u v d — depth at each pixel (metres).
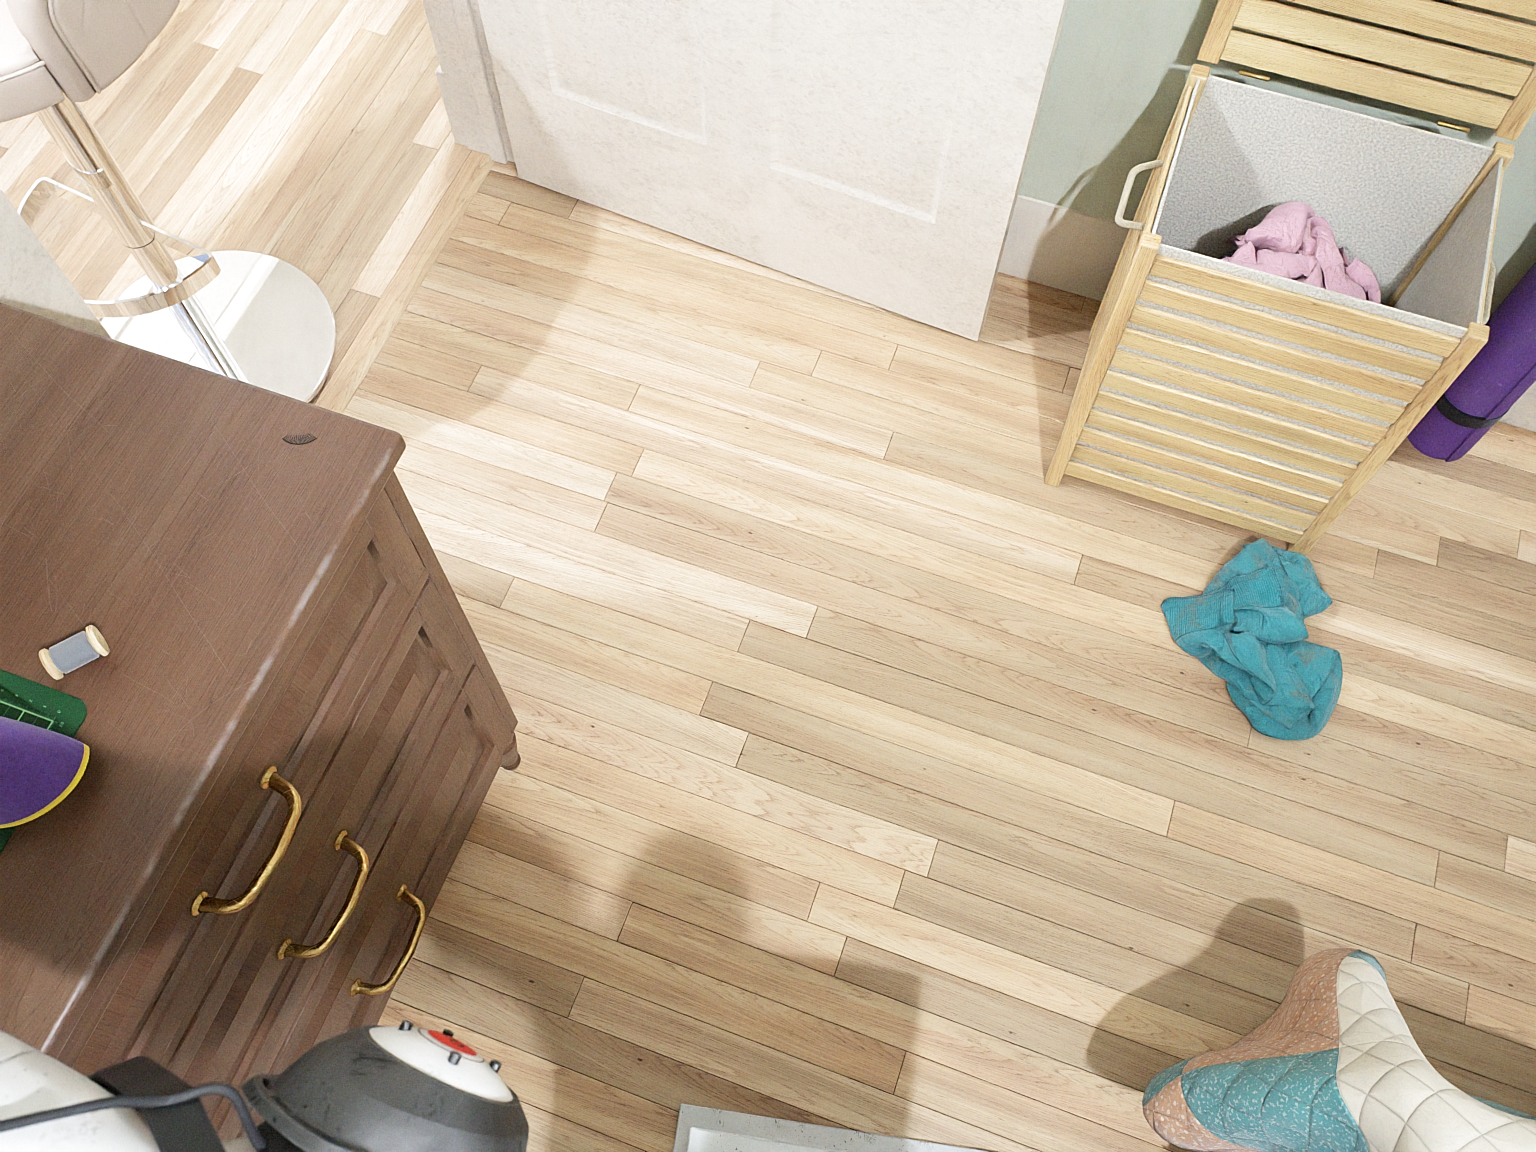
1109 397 1.843
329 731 1.192
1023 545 2.036
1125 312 1.676
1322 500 1.880
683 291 2.250
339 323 2.212
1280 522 1.973
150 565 1.047
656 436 2.118
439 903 1.779
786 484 2.080
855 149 1.933
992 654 1.953
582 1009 1.719
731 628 1.967
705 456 2.102
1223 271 1.571
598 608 1.980
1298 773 1.875
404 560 1.231
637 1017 1.716
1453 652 1.962
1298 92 1.778
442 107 2.436
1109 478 2.016
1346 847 1.827
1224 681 1.937
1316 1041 1.331
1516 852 1.827
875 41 1.746
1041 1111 1.670
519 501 2.061
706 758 1.875
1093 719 1.908
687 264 2.277
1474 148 1.651
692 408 2.143
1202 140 1.786
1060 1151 1.649
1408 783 1.870
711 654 1.948
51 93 1.435
